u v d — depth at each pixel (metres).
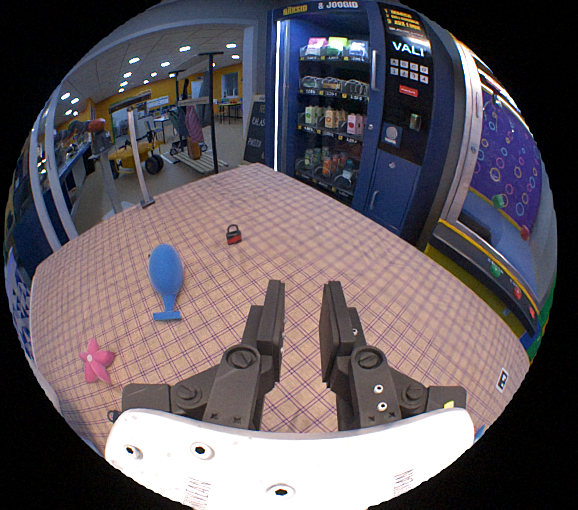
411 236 1.155
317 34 0.868
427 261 0.563
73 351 0.289
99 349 0.308
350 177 1.208
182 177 2.946
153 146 2.844
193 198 0.802
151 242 0.604
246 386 0.053
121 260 0.540
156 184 2.821
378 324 0.420
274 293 0.091
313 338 0.402
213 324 0.418
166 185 2.765
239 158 3.483
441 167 1.028
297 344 0.392
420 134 0.582
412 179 0.700
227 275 0.519
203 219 0.693
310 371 0.350
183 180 2.858
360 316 0.437
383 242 0.624
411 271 0.534
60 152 2.034
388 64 0.494
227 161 3.382
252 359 0.065
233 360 0.062
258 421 0.059
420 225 1.263
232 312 0.443
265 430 0.262
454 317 0.409
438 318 0.414
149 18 0.454
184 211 0.732
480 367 0.278
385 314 0.437
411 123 0.585
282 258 0.566
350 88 0.892
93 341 0.303
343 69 1.171
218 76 7.778
